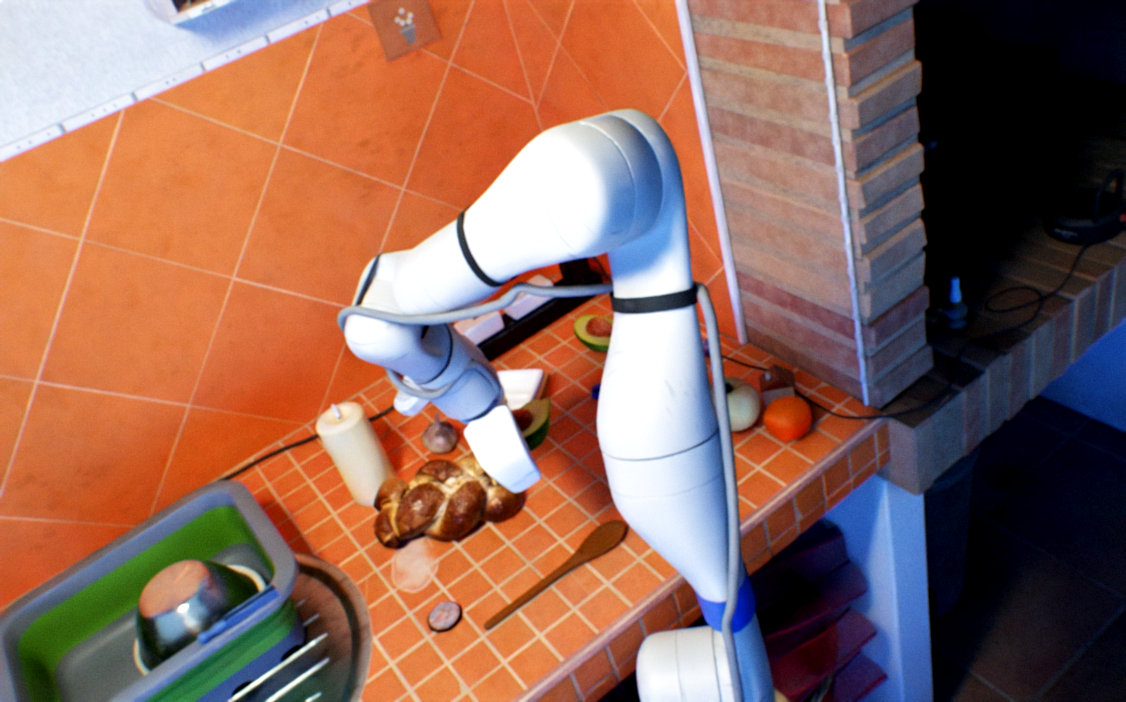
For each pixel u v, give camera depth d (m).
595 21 1.352
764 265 1.347
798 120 1.133
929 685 1.758
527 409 1.185
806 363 1.393
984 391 1.348
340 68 1.425
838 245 1.194
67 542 1.456
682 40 1.213
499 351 1.626
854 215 1.140
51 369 1.348
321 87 1.419
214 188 1.384
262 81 1.367
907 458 1.311
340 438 1.331
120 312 1.373
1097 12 1.819
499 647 1.146
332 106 1.439
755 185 1.269
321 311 1.556
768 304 1.395
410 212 1.582
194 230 1.390
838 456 1.262
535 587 1.192
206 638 1.092
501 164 1.648
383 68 1.463
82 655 1.281
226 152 1.375
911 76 1.078
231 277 1.449
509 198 0.654
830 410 1.328
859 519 1.503
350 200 1.512
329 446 1.345
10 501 1.384
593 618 1.145
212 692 1.163
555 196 0.620
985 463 2.389
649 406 0.677
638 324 0.693
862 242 1.158
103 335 1.372
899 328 1.260
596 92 1.452
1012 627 2.020
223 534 1.348
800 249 1.258
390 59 1.459
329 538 1.377
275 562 1.176
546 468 1.380
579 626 1.141
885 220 1.163
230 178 1.392
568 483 1.343
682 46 1.219
